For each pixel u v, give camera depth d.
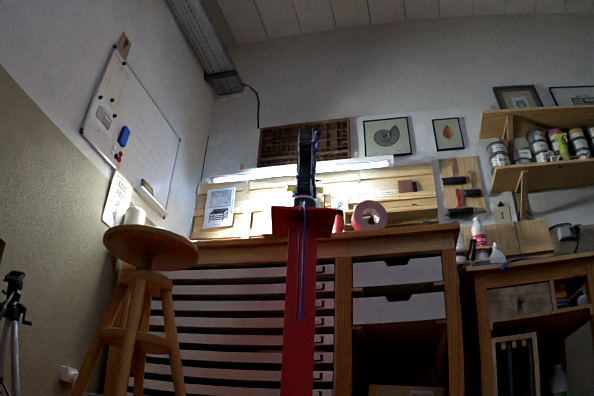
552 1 3.200
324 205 2.851
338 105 3.340
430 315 1.611
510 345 1.558
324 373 1.621
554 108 2.519
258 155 3.212
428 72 3.294
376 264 1.784
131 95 2.416
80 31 1.967
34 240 1.615
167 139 2.814
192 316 1.999
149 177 2.563
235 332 1.901
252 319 1.803
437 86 3.206
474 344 1.803
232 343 1.770
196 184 3.218
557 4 3.215
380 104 3.249
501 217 2.564
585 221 2.400
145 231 1.217
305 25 3.759
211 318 1.848
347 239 1.860
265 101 3.544
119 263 2.202
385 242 1.823
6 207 1.475
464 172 2.770
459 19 3.513
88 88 2.040
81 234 1.925
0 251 1.132
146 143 2.555
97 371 1.881
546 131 2.725
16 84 1.546
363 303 1.705
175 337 1.220
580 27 3.165
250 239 1.954
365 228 1.867
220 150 3.379
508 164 2.587
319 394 1.580
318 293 1.826
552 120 2.620
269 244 1.939
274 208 1.573
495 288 1.652
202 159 3.355
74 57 1.927
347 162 2.817
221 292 1.898
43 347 1.565
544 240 2.230
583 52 3.028
